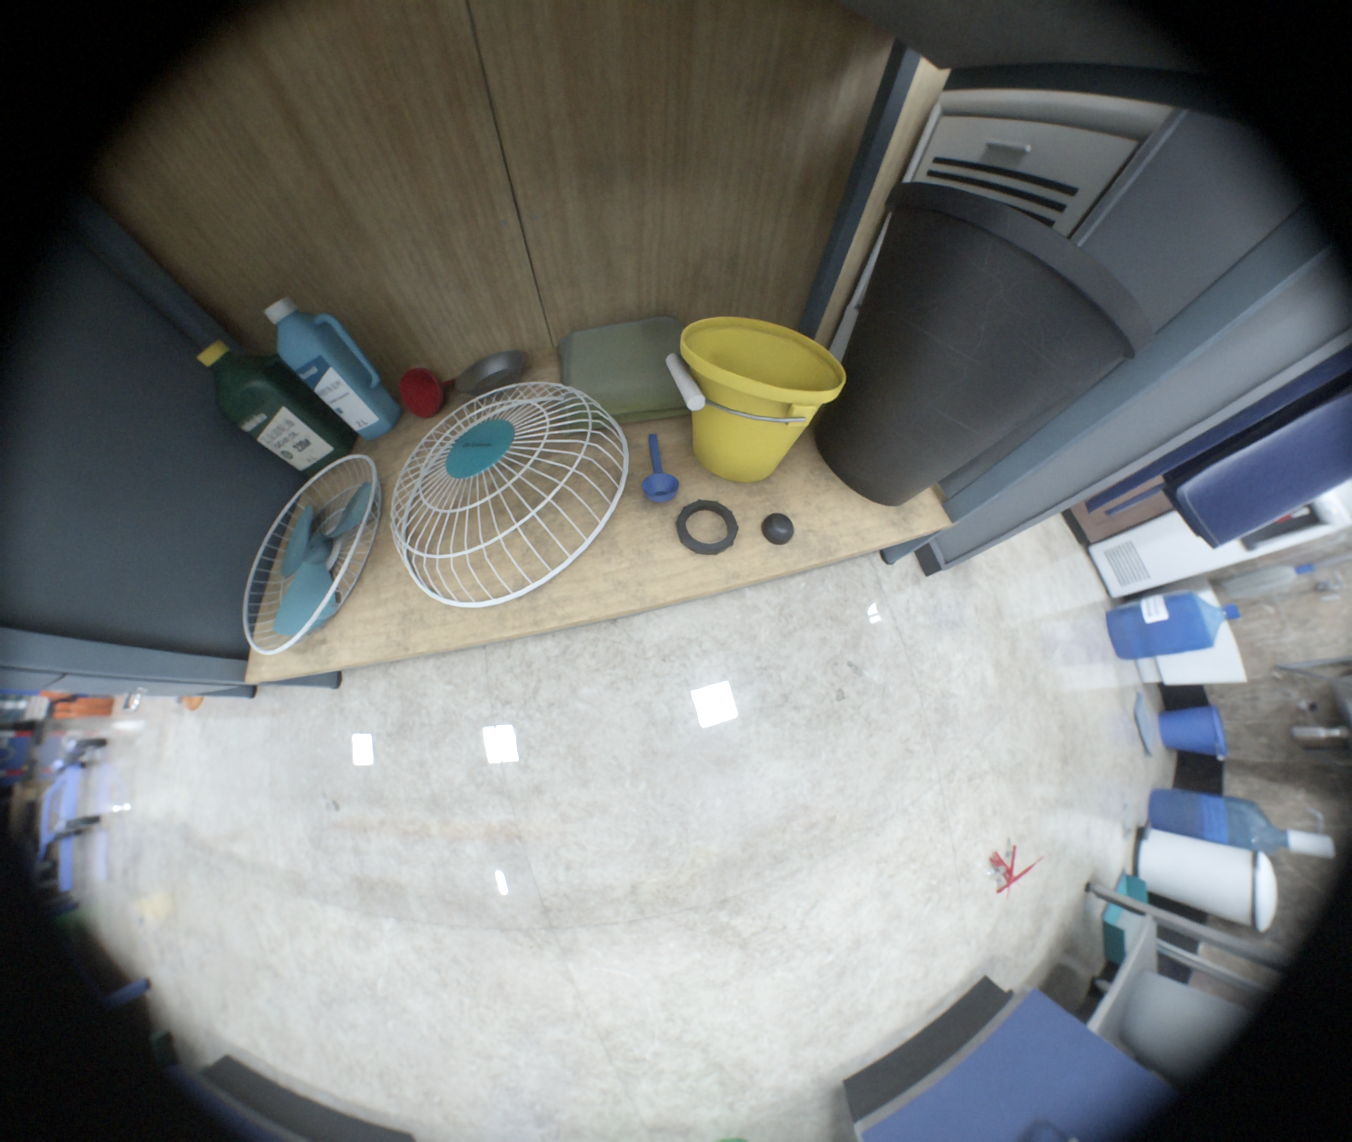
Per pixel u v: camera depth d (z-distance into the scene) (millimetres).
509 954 188
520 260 304
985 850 264
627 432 353
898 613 478
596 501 306
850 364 241
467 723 353
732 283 449
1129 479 118
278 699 277
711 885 280
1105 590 584
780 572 286
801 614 468
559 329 464
